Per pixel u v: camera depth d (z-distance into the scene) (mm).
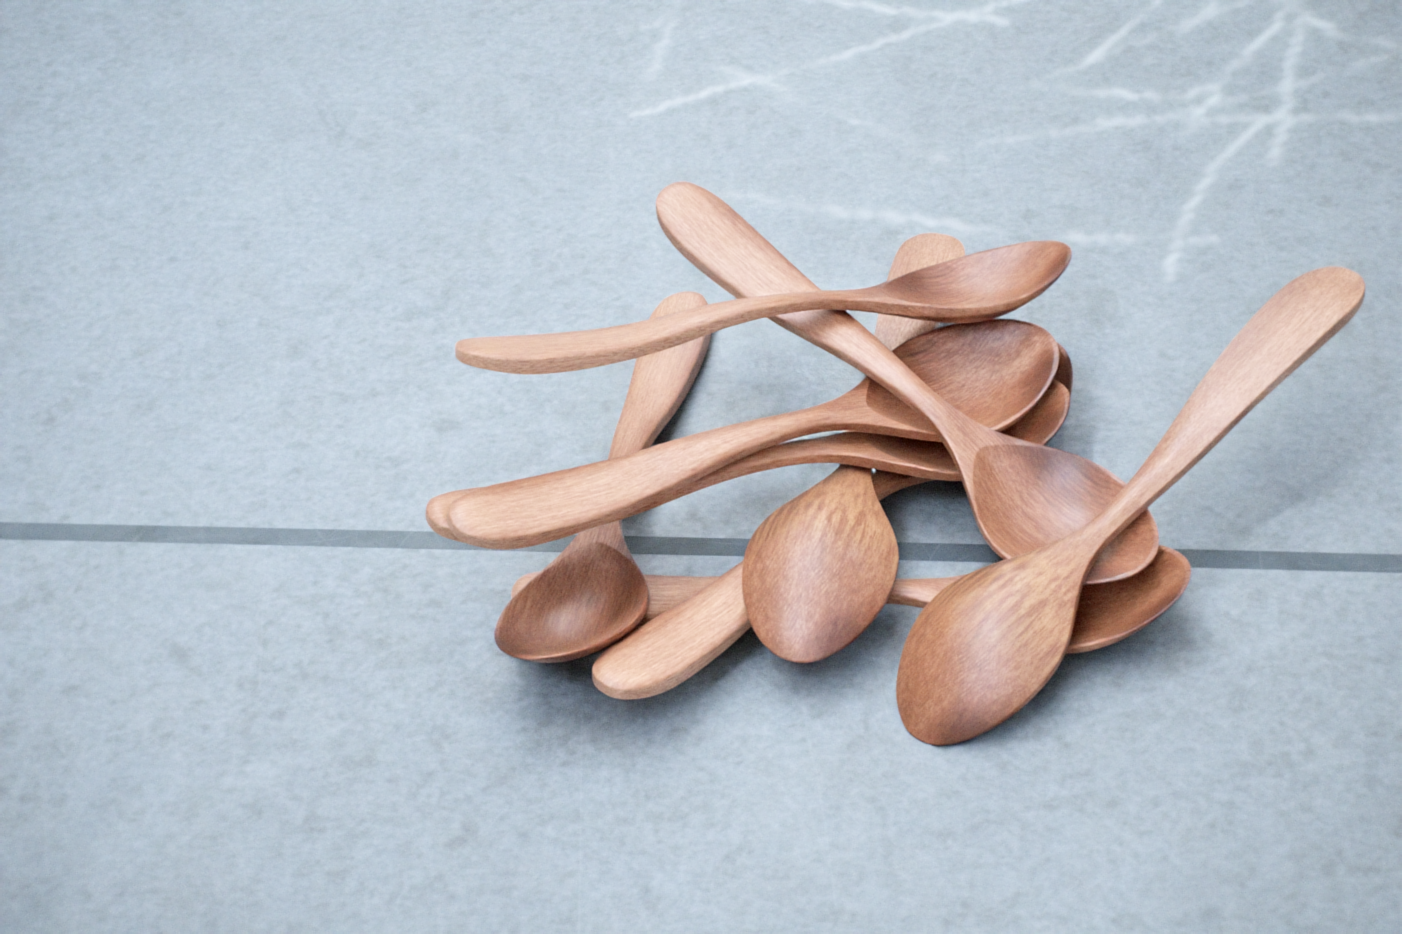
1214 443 886
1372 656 860
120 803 866
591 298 1027
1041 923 797
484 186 1084
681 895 817
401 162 1101
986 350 935
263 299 1045
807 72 1120
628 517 938
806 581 865
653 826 837
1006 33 1126
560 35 1157
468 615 911
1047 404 924
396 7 1184
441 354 1011
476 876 830
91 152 1127
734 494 941
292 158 1110
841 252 1032
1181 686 858
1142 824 820
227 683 899
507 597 916
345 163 1104
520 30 1162
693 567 917
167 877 842
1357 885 796
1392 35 1099
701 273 1031
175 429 995
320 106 1135
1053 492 898
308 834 849
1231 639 871
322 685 894
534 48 1151
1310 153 1048
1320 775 827
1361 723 840
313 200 1088
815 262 1029
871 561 871
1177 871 806
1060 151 1065
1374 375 954
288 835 849
